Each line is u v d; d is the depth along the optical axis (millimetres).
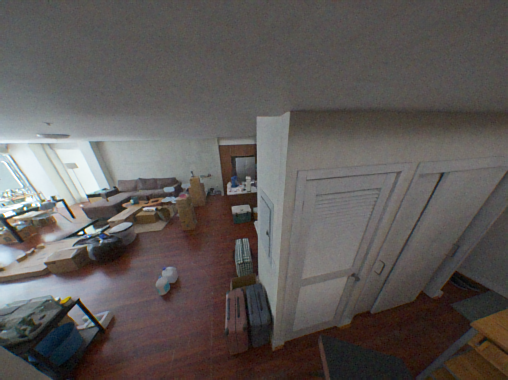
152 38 168
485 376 908
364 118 649
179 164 5426
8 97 328
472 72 289
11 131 1926
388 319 1540
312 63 234
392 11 144
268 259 1208
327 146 665
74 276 2215
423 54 221
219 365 1262
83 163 5050
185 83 290
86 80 262
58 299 1224
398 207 947
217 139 4768
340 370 800
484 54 227
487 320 844
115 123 1628
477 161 912
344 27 163
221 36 169
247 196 3834
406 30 170
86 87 291
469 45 203
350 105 519
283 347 1358
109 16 138
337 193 825
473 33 180
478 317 1524
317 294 1192
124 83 280
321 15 146
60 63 209
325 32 169
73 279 2164
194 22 149
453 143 825
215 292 1893
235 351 1264
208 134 3593
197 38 171
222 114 588
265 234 1191
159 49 187
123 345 1414
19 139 3061
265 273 1423
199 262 2393
